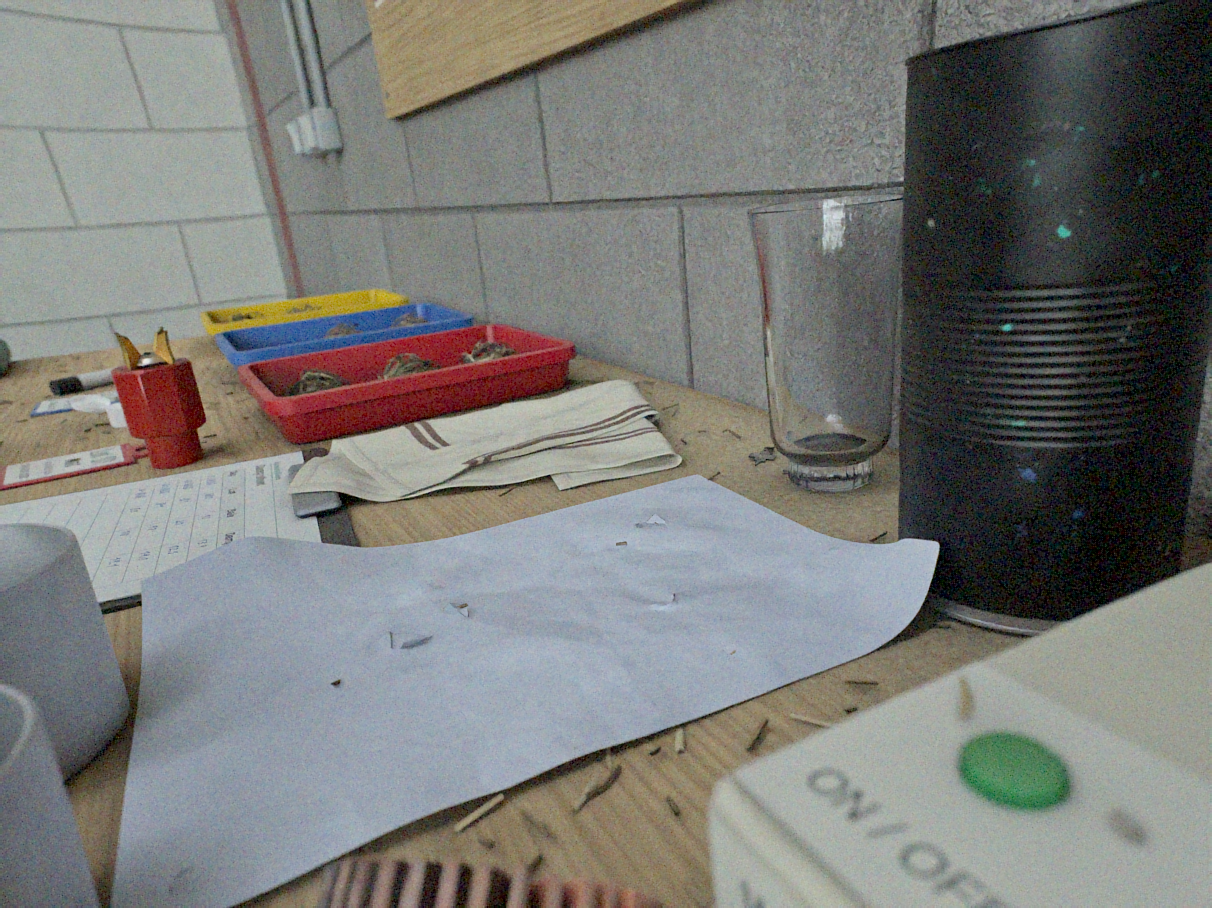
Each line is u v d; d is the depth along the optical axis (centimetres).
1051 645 17.9
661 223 72.0
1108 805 13.6
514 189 97.6
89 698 30.0
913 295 31.8
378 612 37.5
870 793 14.2
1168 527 30.8
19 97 243.7
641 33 68.2
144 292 265.5
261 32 208.4
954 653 31.3
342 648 34.8
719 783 15.3
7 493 61.6
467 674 32.3
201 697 32.7
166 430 62.4
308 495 51.6
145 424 62.0
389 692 31.6
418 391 69.4
